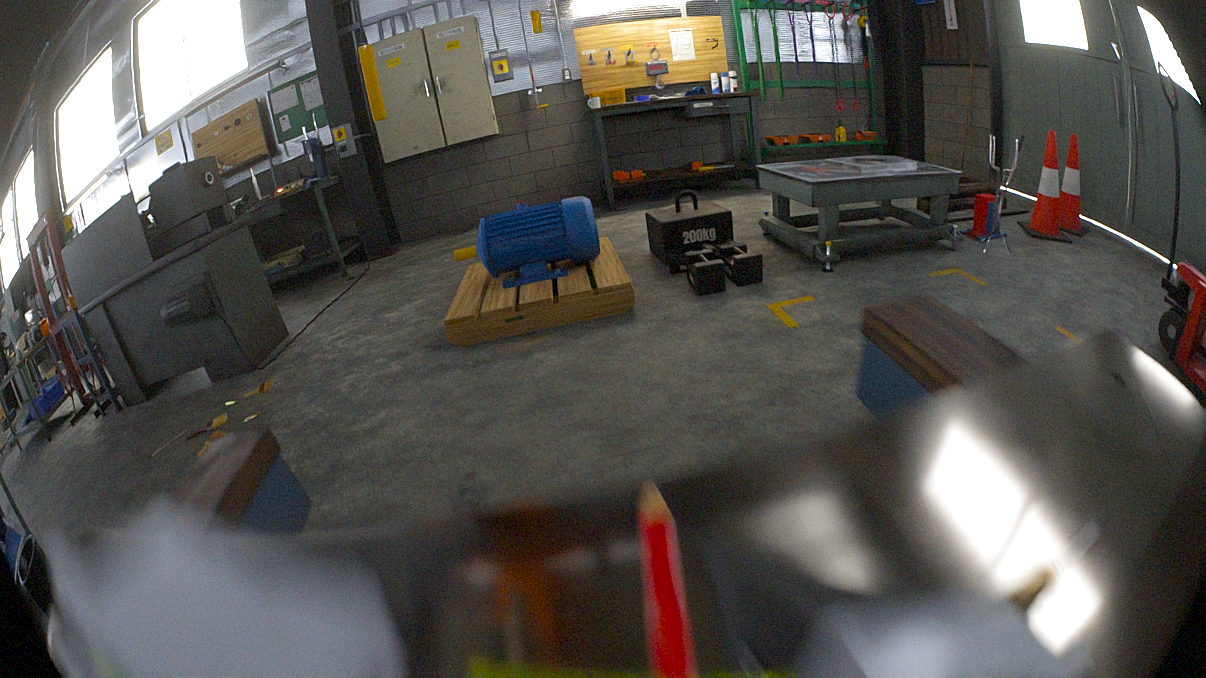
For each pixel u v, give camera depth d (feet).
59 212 9.628
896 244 6.885
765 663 0.235
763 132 13.835
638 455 3.922
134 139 9.922
